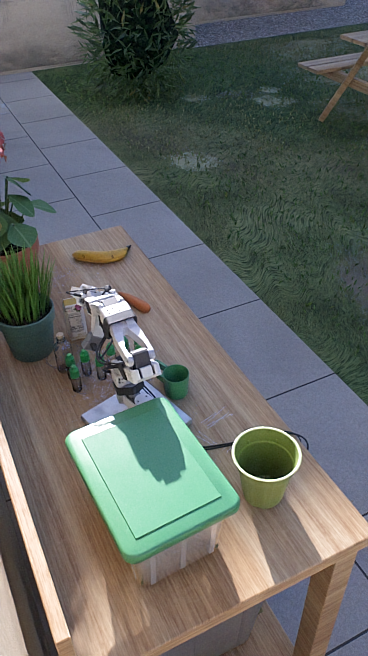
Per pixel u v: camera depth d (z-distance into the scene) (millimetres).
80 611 900
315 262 3162
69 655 749
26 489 1074
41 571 793
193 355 1353
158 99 5285
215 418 1202
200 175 4033
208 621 887
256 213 3599
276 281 3028
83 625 883
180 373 1261
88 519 1024
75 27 4857
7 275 1236
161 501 880
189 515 863
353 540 985
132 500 883
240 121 4826
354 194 3764
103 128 4748
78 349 1376
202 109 5063
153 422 1003
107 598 915
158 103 5201
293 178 3974
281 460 1047
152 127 4750
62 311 1491
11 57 5879
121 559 965
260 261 3178
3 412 1224
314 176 3994
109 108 5050
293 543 983
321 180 3944
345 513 1026
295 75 5786
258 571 946
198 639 1250
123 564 958
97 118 4930
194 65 6109
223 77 5770
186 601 909
